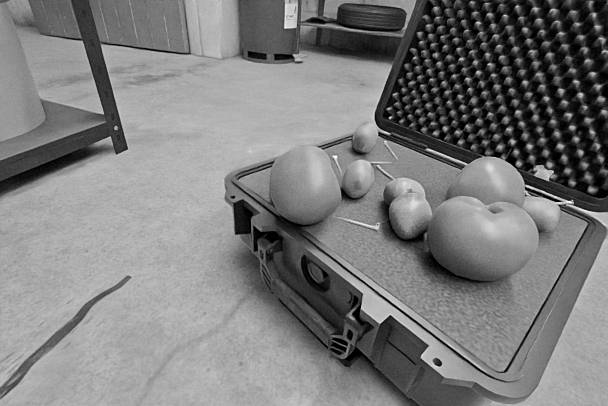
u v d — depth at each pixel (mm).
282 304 433
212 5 1589
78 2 595
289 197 327
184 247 520
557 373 388
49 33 1883
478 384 230
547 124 463
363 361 383
